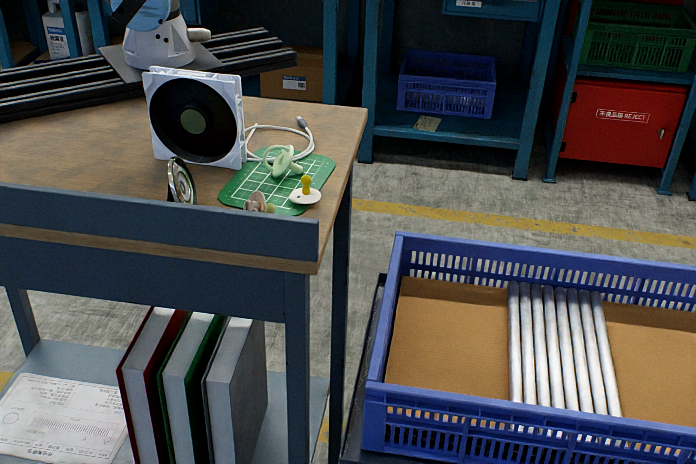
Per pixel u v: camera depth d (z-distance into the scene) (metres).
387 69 3.528
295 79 3.185
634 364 1.239
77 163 1.128
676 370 1.231
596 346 1.247
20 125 1.222
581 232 2.759
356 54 3.511
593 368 1.202
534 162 3.180
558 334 1.277
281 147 1.085
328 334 2.266
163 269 1.020
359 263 2.561
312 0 3.465
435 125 3.081
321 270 2.523
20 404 1.601
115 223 0.962
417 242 1.372
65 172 1.106
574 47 2.730
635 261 1.327
